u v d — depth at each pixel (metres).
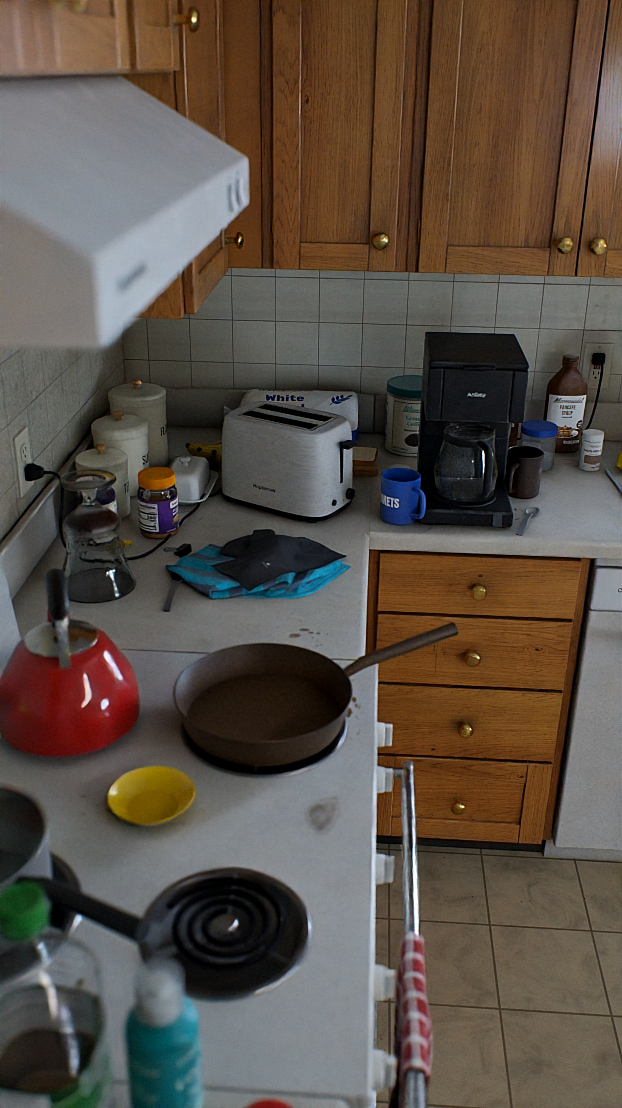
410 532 2.052
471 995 2.140
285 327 2.527
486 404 1.962
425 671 2.219
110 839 1.231
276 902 1.126
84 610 1.743
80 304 0.629
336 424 2.067
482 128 2.006
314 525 2.077
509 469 2.203
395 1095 1.270
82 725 1.343
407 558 2.104
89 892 1.152
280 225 2.105
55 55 0.958
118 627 1.692
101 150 0.868
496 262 2.108
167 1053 0.786
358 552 1.965
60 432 2.080
